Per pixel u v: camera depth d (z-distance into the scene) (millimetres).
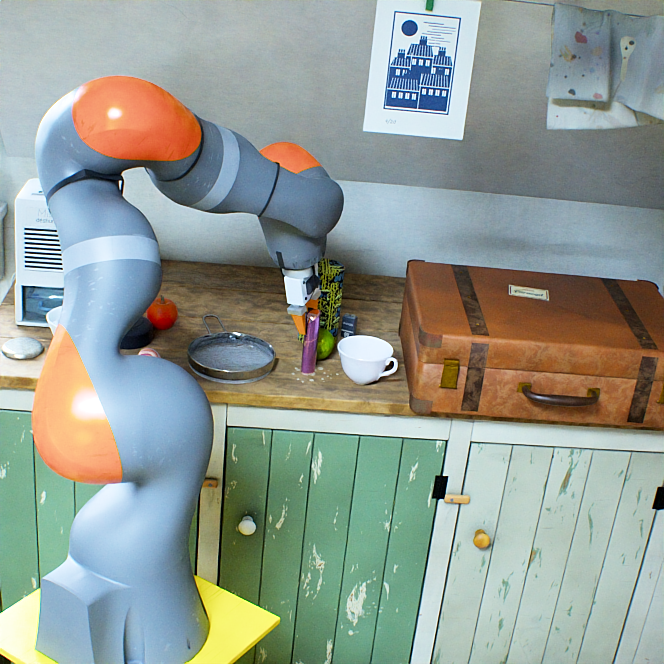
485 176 2391
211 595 1759
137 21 1947
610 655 2284
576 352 1918
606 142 2246
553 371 1932
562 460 2071
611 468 2084
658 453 2076
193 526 2104
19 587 2153
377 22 1612
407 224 2479
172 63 2060
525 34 1943
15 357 1988
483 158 2325
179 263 2472
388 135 2261
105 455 1436
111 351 1468
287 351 2128
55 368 1455
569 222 2490
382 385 2040
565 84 1646
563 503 2113
